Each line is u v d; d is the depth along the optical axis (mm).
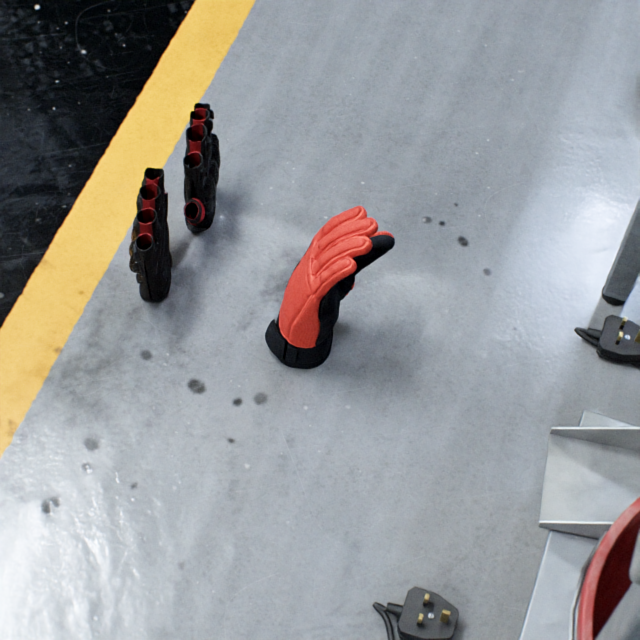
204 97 1709
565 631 1145
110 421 1440
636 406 1487
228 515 1386
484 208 1632
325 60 1757
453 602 1346
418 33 1794
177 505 1389
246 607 1331
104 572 1344
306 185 1637
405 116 1709
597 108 1735
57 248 1564
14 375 1465
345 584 1351
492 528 1394
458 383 1491
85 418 1440
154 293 1498
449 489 1417
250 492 1402
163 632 1312
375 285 1559
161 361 1485
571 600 1161
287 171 1648
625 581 1022
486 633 1330
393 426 1455
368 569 1361
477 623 1335
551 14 1829
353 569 1360
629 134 1713
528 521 1401
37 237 1571
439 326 1532
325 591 1345
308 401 1467
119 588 1335
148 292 1495
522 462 1439
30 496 1386
